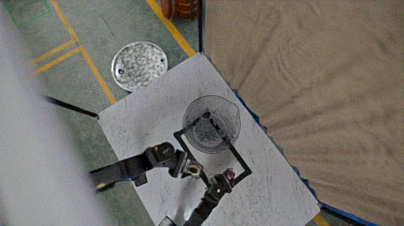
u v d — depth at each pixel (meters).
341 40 0.418
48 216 0.087
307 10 0.442
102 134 1.934
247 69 0.894
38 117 0.101
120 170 0.526
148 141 1.077
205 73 1.206
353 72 0.426
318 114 0.612
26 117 0.100
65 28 2.278
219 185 0.730
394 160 0.462
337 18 0.389
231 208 0.990
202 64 1.223
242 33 0.727
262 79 0.802
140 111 1.125
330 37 0.430
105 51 2.204
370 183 0.599
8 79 0.105
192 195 1.003
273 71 0.694
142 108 1.131
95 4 2.389
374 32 0.354
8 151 0.094
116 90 2.072
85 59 2.168
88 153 1.878
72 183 0.094
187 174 0.650
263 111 1.023
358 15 0.357
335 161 0.673
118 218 1.725
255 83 0.886
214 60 1.170
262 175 1.041
